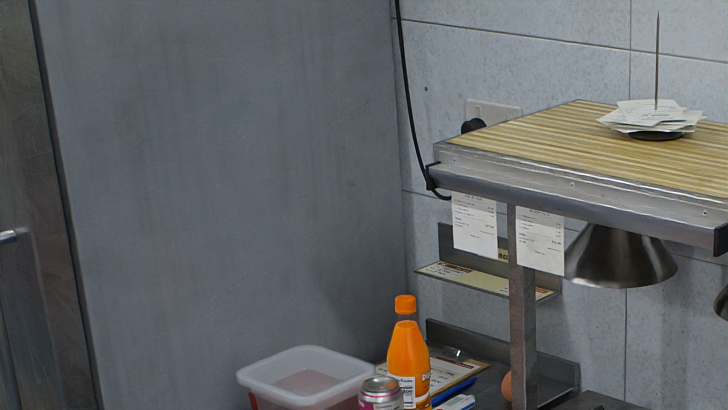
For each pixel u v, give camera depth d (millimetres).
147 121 1945
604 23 2032
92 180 1901
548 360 2329
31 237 1854
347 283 2345
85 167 1887
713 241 1567
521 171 1741
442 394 2272
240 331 2185
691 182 1636
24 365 1993
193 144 2018
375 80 2269
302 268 2254
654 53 1997
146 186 1973
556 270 1762
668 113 1812
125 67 1894
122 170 1934
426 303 2495
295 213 2210
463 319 2448
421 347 2064
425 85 2307
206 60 1996
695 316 2115
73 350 1950
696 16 1929
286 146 2158
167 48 1939
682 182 1637
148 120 1946
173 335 2083
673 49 1972
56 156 1865
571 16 2066
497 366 2393
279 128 2137
